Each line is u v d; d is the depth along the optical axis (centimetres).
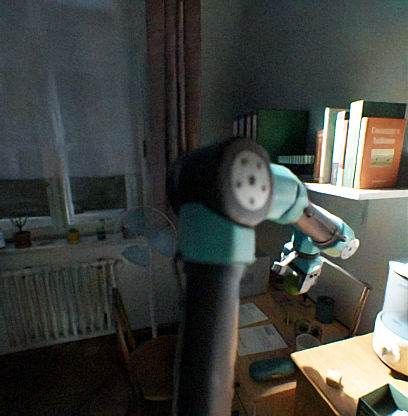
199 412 27.9
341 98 111.3
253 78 185.3
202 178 28.6
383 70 92.4
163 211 178.6
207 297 29.3
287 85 147.4
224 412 28.7
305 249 63.9
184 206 31.4
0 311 174.4
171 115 165.8
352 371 70.2
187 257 29.7
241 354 99.0
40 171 171.0
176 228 181.4
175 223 181.2
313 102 128.0
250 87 190.8
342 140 84.5
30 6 153.1
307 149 135.1
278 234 169.1
